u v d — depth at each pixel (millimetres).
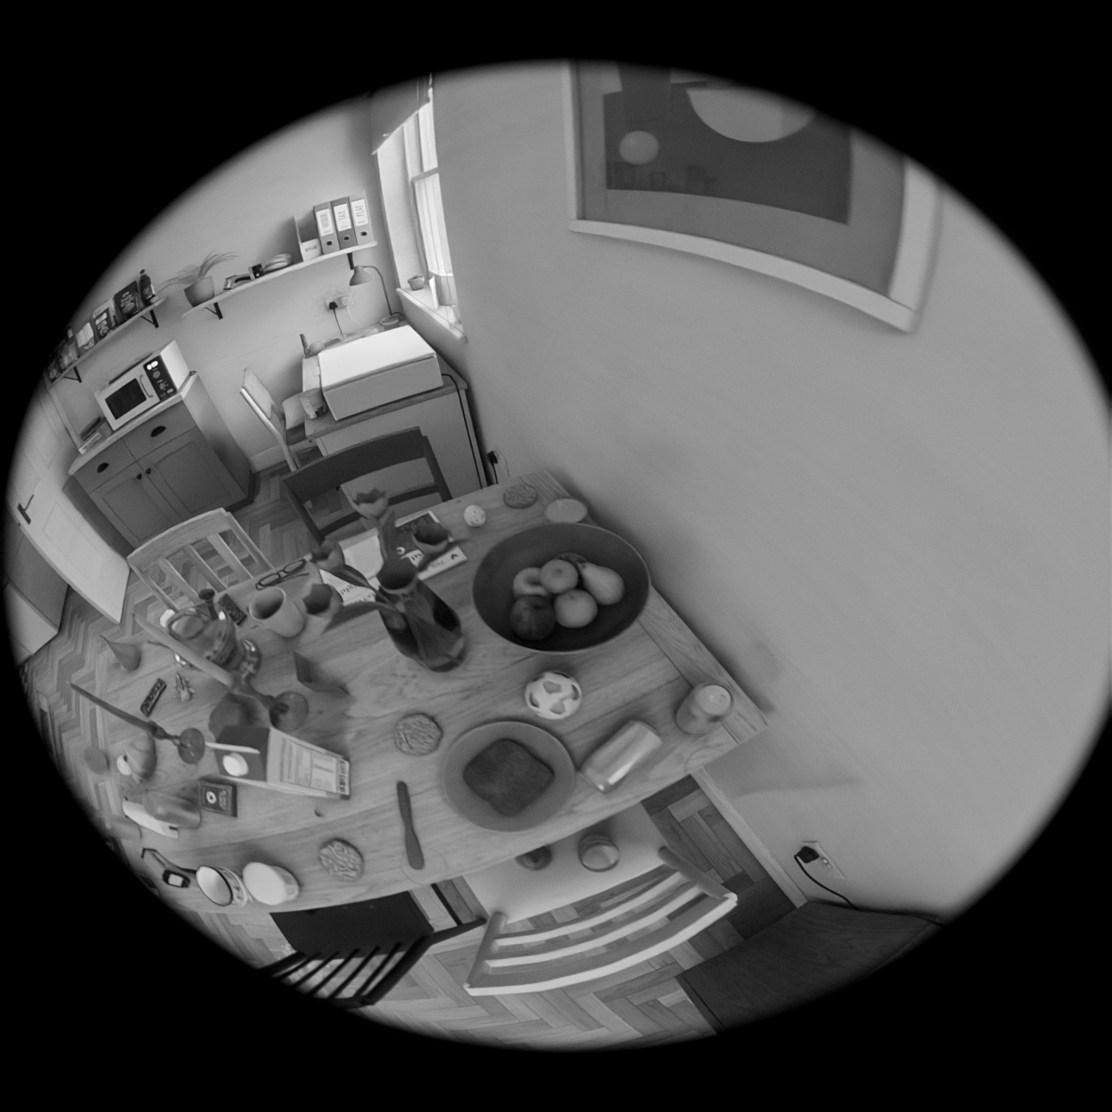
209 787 525
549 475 1056
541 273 669
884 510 346
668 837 1094
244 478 2104
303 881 450
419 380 1345
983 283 147
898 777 425
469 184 681
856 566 406
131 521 1674
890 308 222
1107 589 138
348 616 493
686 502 652
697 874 517
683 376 514
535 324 799
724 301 386
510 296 829
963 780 314
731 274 355
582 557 793
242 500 2109
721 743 625
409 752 618
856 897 568
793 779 692
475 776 583
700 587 730
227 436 1991
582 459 925
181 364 1484
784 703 635
